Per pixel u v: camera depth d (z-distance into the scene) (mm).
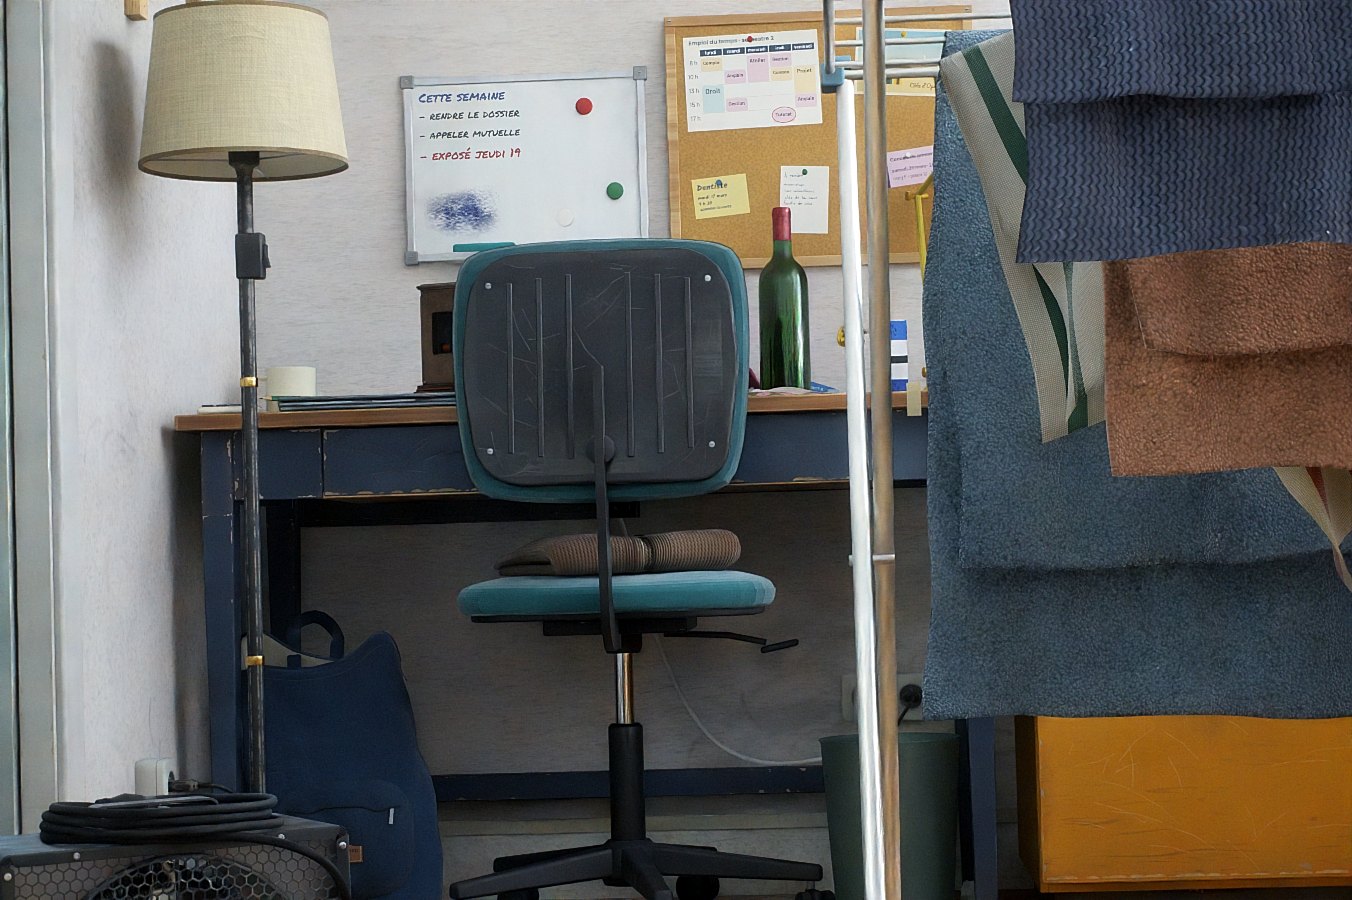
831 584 4114
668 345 3539
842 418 3631
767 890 4087
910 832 3643
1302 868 3585
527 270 3565
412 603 4151
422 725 4143
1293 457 1646
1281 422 1647
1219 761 3597
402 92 4184
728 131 4138
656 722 4122
